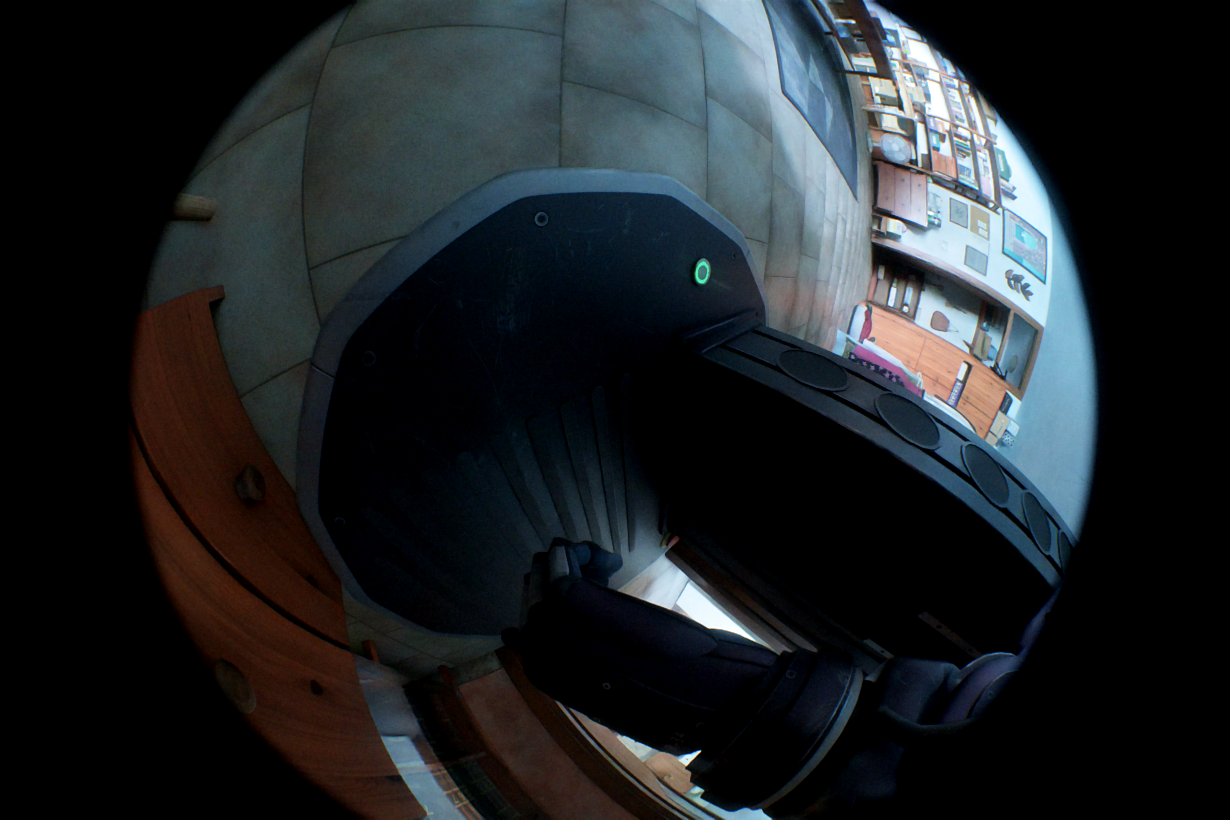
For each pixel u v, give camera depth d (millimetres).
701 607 2006
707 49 236
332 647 114
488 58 137
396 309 90
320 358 75
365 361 89
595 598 77
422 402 114
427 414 118
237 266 85
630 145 321
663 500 318
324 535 96
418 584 151
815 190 732
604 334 163
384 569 130
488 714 545
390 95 107
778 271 767
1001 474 58
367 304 81
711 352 202
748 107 379
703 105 330
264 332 148
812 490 160
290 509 167
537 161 269
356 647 368
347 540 107
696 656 59
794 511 179
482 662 725
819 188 750
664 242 157
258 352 149
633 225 139
